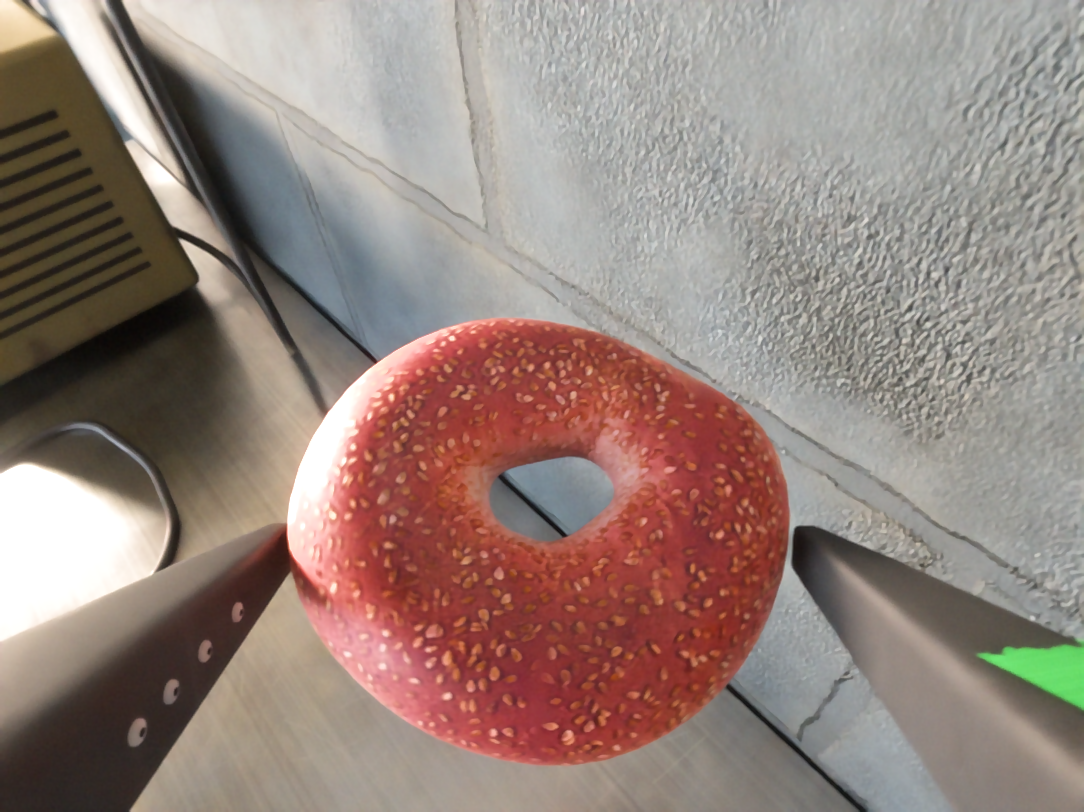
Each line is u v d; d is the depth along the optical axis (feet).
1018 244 0.436
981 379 0.508
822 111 0.486
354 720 1.196
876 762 0.953
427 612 0.370
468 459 0.432
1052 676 0.254
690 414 0.443
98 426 1.664
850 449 0.652
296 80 1.165
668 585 0.388
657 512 0.412
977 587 0.627
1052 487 0.513
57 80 1.485
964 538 0.606
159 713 0.292
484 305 1.095
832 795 1.068
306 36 1.042
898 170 0.468
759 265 0.610
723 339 0.702
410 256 1.215
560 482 1.273
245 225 2.067
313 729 1.191
